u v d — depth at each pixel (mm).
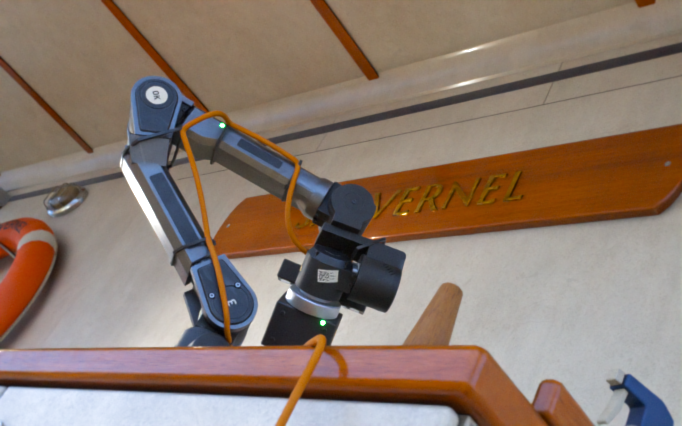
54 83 2987
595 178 1607
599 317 1407
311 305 1152
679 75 1708
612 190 1561
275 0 2282
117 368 929
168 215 1128
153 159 1155
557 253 1556
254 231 2183
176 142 1216
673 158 1530
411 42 2195
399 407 677
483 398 649
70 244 2851
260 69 2502
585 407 1309
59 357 1019
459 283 1648
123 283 2436
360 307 1248
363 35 2244
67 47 2807
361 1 2165
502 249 1645
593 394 1316
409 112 2192
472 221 1722
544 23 1994
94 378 953
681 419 1211
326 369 736
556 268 1533
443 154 1971
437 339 761
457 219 1754
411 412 666
